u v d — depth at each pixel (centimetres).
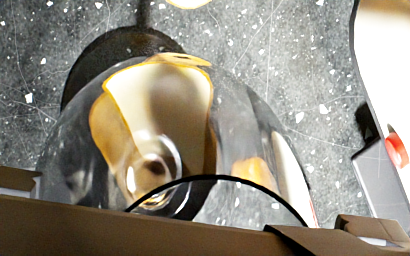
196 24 38.1
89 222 12.3
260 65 39.2
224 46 38.6
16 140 36.1
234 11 38.5
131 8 37.1
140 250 11.7
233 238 12.9
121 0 36.9
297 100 40.0
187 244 12.3
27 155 36.3
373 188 39.6
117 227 12.4
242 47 38.8
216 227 13.3
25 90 36.0
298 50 39.7
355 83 40.8
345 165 41.1
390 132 36.5
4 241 11.0
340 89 40.6
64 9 36.1
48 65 36.2
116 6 36.8
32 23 35.8
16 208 12.2
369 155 39.4
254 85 39.2
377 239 17.5
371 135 41.3
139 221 12.8
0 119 35.8
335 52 40.3
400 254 13.6
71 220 12.3
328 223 41.2
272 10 39.1
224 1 38.3
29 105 36.1
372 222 18.6
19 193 16.1
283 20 39.3
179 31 37.9
